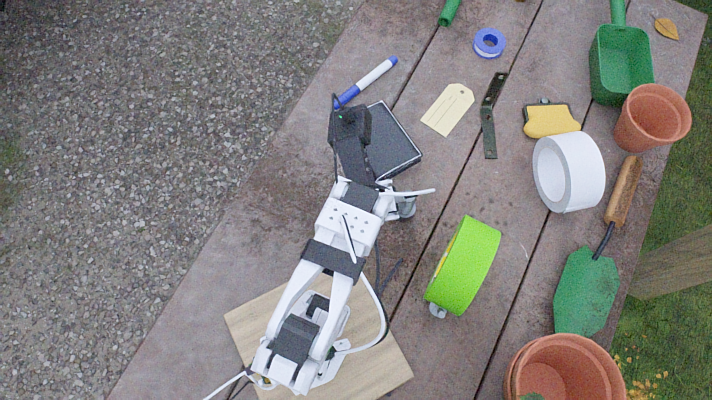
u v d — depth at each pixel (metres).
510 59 0.830
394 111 0.789
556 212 0.732
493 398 0.637
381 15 0.858
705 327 1.516
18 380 1.418
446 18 0.833
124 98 1.769
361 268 0.431
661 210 1.656
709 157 1.734
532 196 0.741
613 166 0.762
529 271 0.699
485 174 0.752
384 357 0.642
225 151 1.701
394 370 0.637
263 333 0.650
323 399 0.622
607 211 0.708
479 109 0.794
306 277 0.435
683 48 0.848
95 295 1.514
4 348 1.450
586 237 0.719
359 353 0.643
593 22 0.864
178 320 0.664
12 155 1.679
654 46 0.848
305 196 0.733
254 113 1.757
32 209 1.610
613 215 0.695
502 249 0.710
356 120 0.526
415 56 0.828
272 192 0.734
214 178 1.664
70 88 1.780
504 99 0.801
